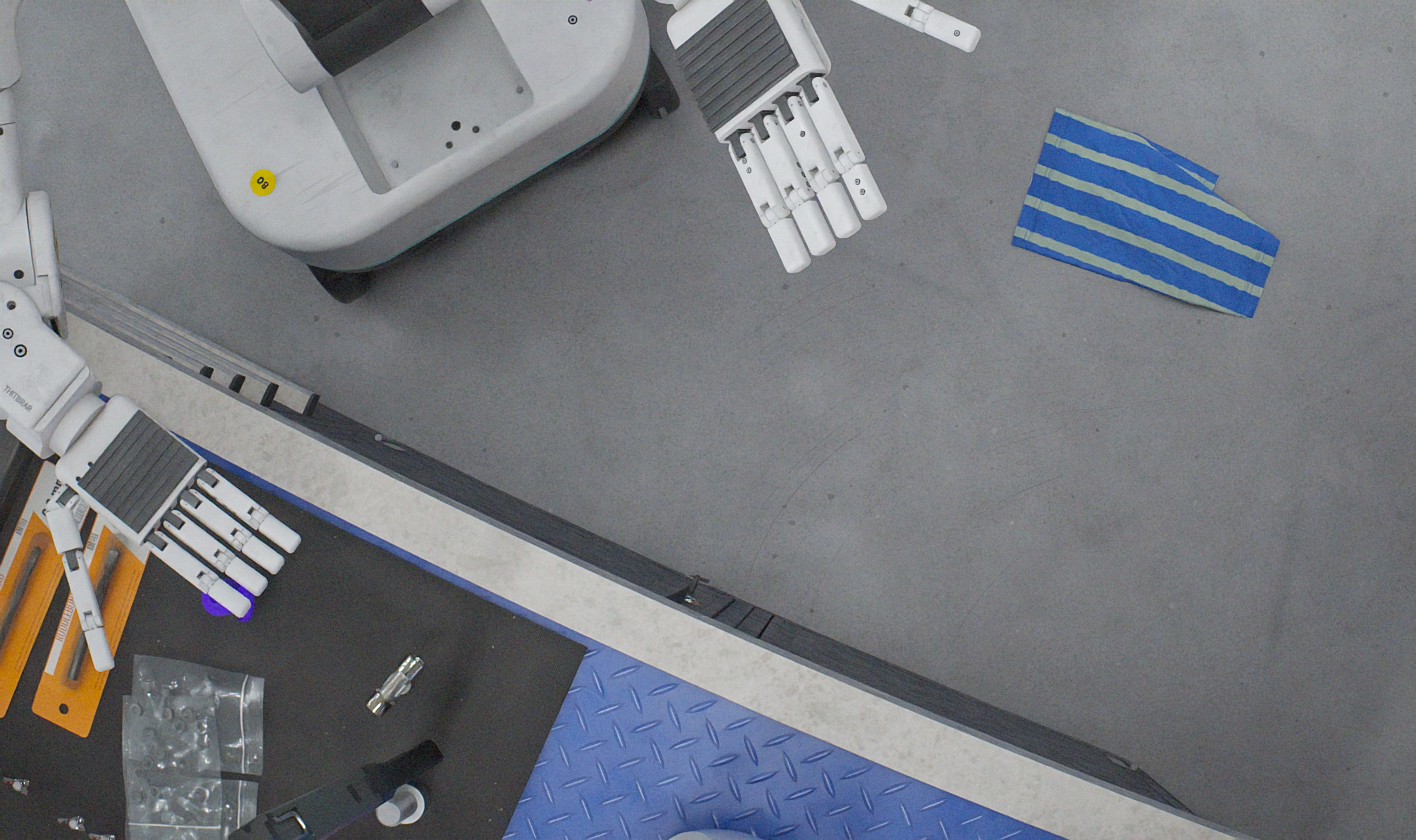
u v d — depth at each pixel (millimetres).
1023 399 2157
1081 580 2106
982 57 2254
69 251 2234
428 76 2045
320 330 2202
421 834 1208
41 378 1145
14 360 1143
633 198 2228
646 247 2213
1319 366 2153
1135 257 2185
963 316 2183
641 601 1244
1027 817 1201
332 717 1229
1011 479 2136
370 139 2030
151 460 1185
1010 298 2186
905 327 2182
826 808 1209
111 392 1288
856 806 1209
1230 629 2085
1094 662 2083
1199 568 2104
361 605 1247
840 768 1216
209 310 2211
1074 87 2242
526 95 2036
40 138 2270
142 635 1245
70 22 2305
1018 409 2155
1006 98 2242
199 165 2254
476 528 1259
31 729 1229
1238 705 2064
